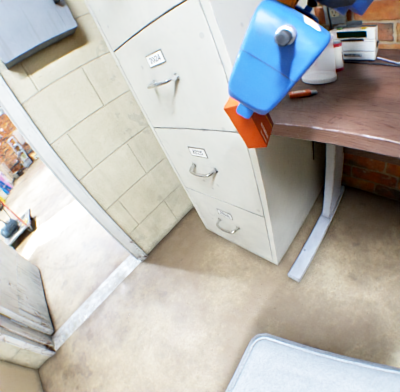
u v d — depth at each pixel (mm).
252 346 331
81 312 1034
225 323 778
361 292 646
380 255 704
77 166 793
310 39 93
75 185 799
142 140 981
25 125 584
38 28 446
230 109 232
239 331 735
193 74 433
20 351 717
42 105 613
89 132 787
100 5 410
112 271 1205
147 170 1053
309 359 271
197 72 421
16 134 6528
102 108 792
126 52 514
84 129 767
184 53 399
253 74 120
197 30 333
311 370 253
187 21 327
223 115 474
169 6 318
